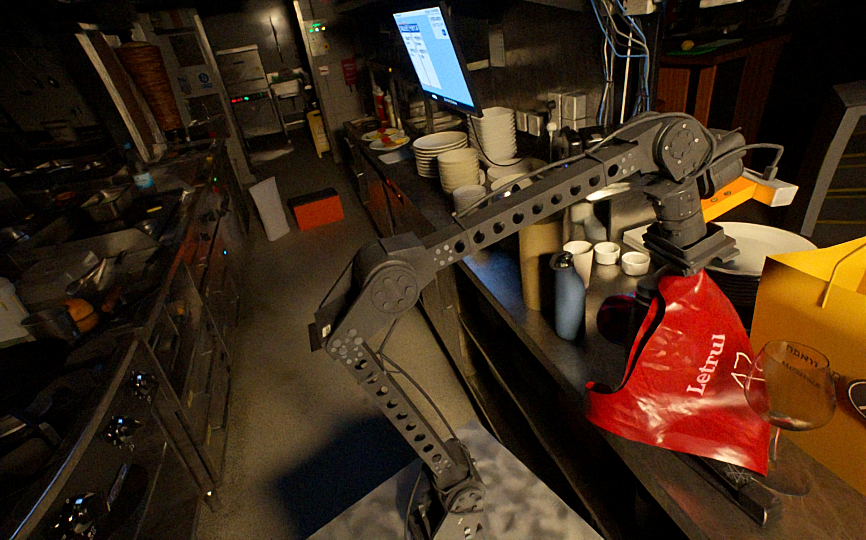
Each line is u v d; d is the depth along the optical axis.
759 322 0.789
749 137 3.223
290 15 8.121
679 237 0.651
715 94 3.163
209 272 2.451
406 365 2.455
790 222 2.781
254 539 1.756
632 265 1.259
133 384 1.364
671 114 0.569
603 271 1.317
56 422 1.197
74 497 1.053
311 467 1.989
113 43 3.505
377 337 2.714
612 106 1.661
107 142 4.885
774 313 0.758
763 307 0.773
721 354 0.760
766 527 0.701
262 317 3.109
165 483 1.679
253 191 4.022
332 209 4.370
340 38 5.696
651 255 1.328
